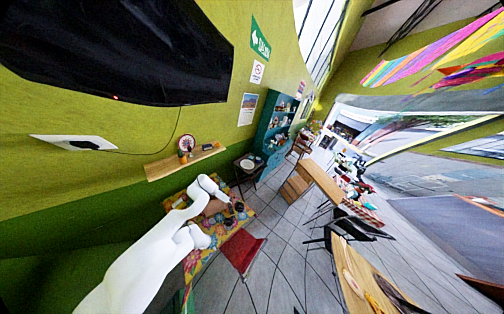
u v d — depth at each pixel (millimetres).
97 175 581
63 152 494
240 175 2413
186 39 421
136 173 676
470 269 2078
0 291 589
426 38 2998
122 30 349
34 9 302
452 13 2720
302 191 1913
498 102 2752
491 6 2640
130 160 614
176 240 464
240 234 1109
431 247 2220
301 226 1763
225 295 964
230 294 972
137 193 762
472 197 2486
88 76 351
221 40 499
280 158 2686
